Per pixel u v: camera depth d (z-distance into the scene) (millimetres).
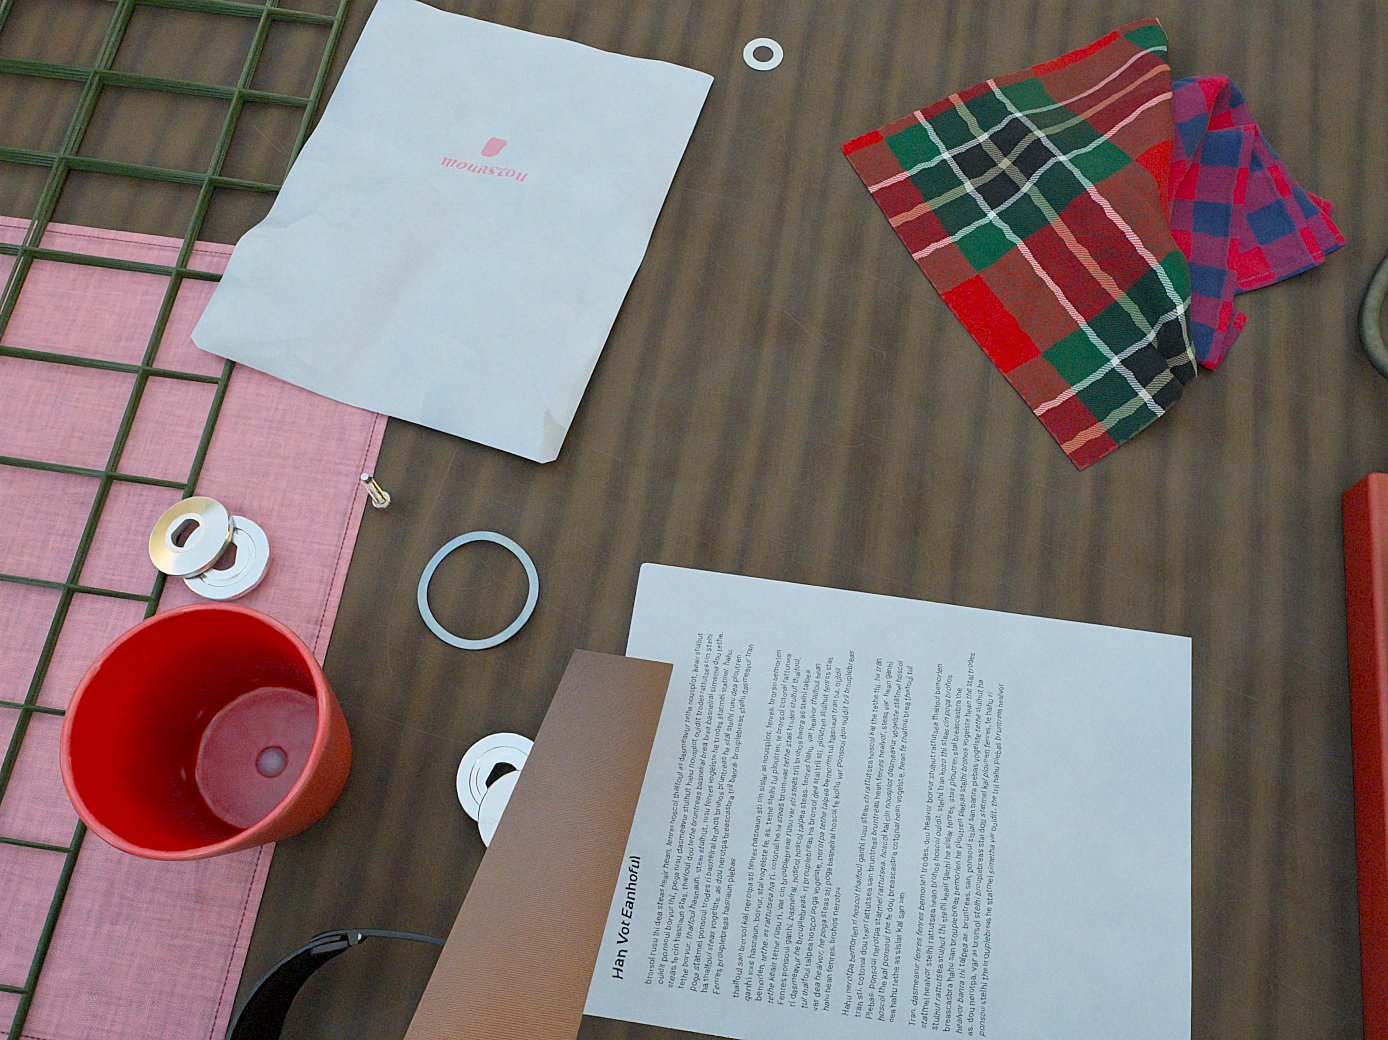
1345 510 595
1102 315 630
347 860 548
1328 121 684
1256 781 555
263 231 647
